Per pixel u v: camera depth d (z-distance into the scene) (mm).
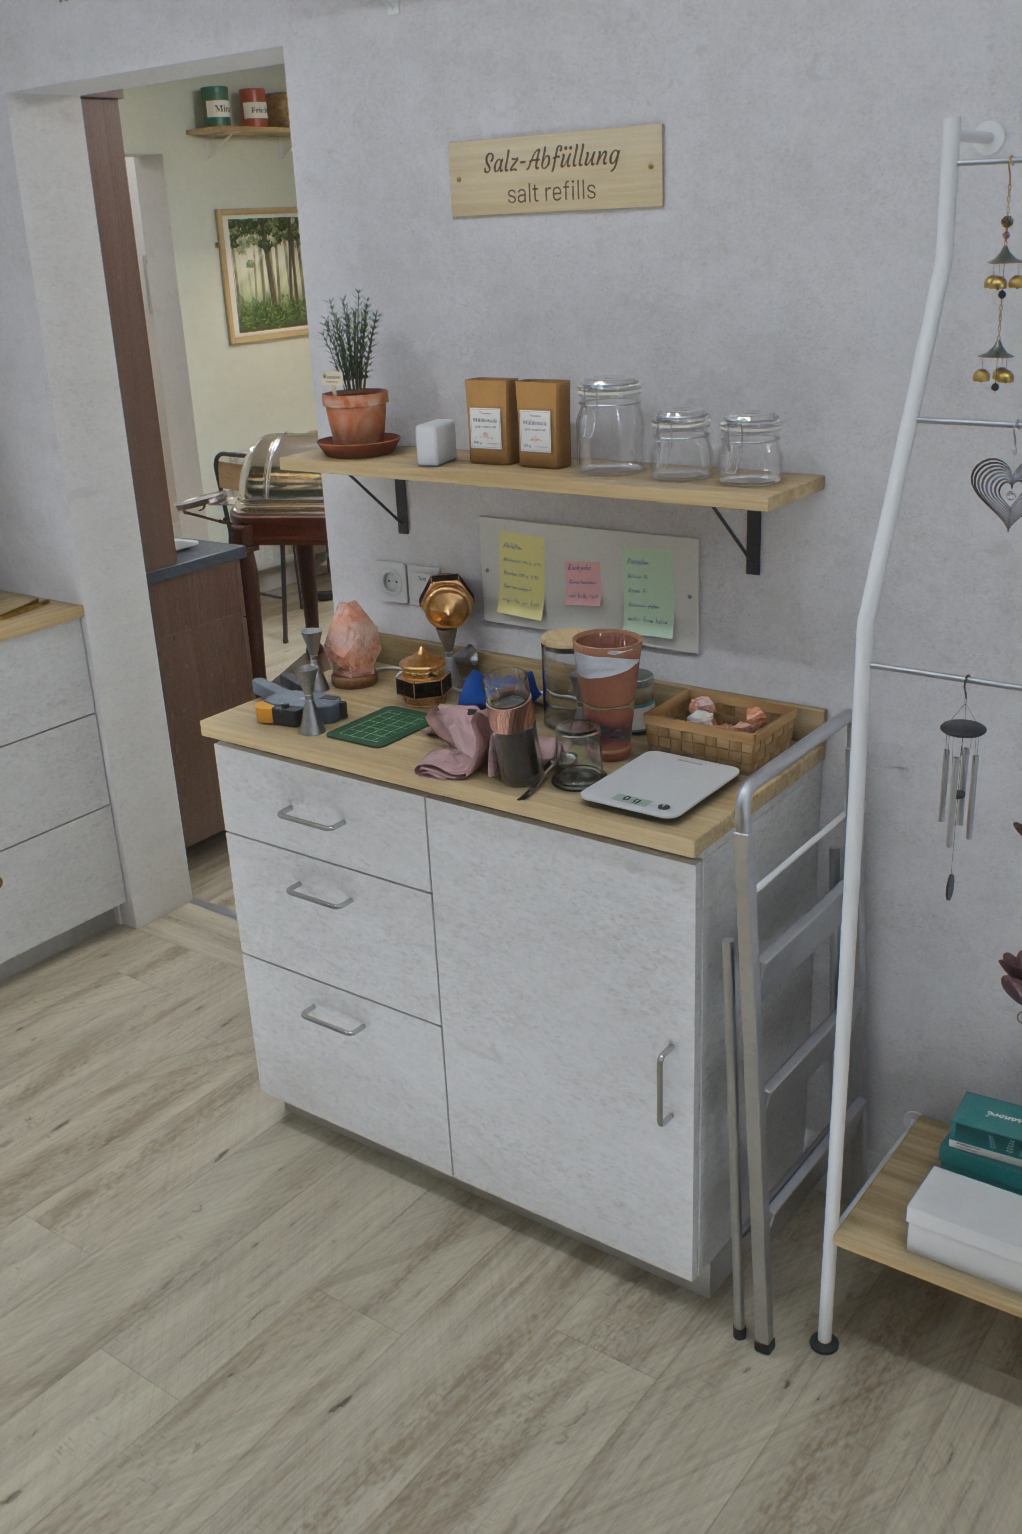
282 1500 2004
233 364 6687
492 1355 2252
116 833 3616
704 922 2043
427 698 2519
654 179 2127
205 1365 2256
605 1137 2283
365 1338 2299
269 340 6844
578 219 2235
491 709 2093
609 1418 2121
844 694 2235
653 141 2107
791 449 2150
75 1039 3206
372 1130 2658
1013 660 2050
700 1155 2197
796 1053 2158
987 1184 2089
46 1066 3105
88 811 3525
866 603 1775
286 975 2657
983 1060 2304
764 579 2253
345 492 2737
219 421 6684
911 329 1978
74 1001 3368
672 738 2219
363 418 2462
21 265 3096
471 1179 2528
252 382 6807
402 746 2353
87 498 3321
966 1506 1940
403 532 2673
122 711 3531
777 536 2213
